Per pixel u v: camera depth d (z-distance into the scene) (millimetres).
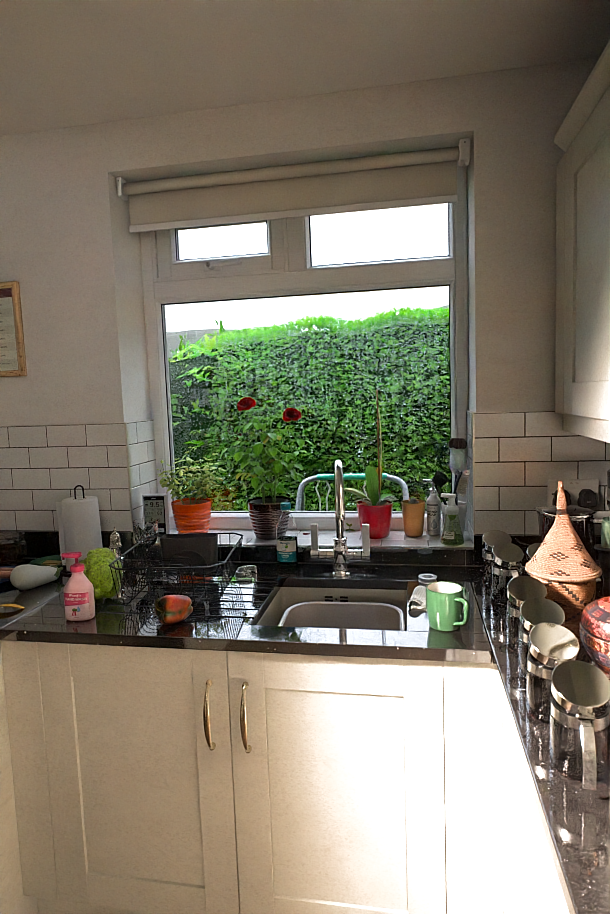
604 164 1291
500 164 1712
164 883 1471
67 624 1467
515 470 1783
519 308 1743
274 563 1933
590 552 1550
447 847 1325
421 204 1833
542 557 1287
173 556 1775
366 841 1367
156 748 1443
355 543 1935
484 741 1285
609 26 1498
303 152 1829
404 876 1359
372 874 1373
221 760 1406
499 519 1807
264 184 1921
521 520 1795
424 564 1853
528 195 1707
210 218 1958
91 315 1991
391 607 1659
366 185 1863
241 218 1939
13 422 2087
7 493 2110
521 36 1527
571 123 1449
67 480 2061
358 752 1348
